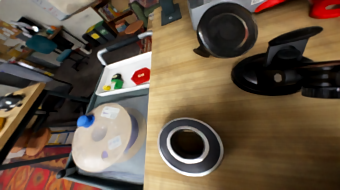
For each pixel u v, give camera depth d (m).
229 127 0.107
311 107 0.091
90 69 2.354
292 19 0.137
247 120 0.104
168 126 0.108
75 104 1.884
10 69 0.999
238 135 0.101
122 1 2.064
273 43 0.084
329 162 0.074
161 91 0.164
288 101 0.099
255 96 0.112
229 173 0.091
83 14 2.303
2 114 0.902
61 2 0.138
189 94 0.143
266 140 0.092
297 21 0.133
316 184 0.072
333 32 0.112
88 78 2.179
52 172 1.308
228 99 0.121
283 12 0.148
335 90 0.056
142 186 0.221
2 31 2.648
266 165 0.085
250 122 0.103
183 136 0.120
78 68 2.664
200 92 0.138
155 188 0.107
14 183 1.488
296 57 0.082
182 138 0.120
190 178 0.100
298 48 0.085
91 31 2.432
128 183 0.234
